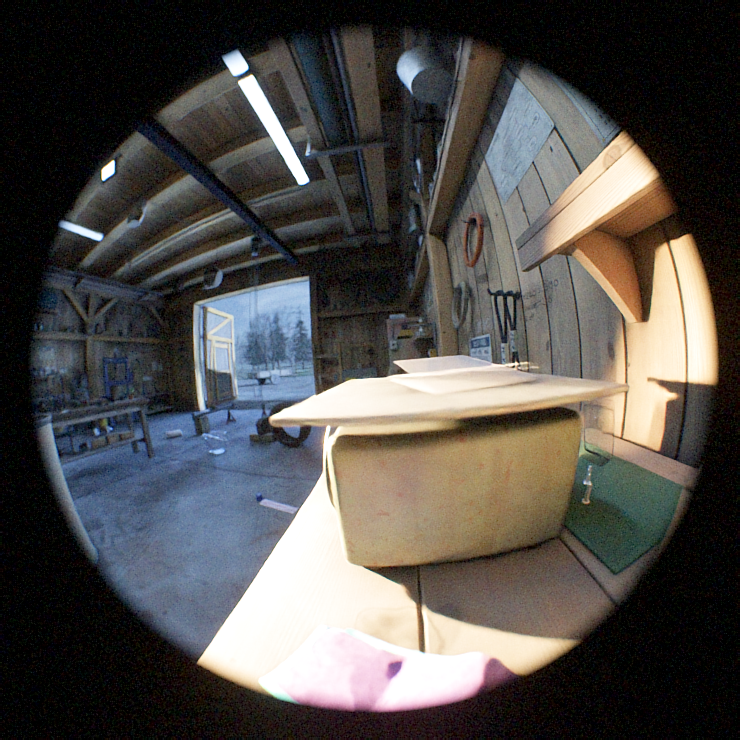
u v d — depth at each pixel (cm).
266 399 723.1
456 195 117.0
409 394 19.2
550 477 14.1
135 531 81.5
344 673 6.2
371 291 471.9
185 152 128.4
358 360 497.2
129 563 55.5
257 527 119.1
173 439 284.2
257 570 82.7
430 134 124.5
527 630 7.4
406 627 10.3
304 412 14.6
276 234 349.7
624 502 15.0
